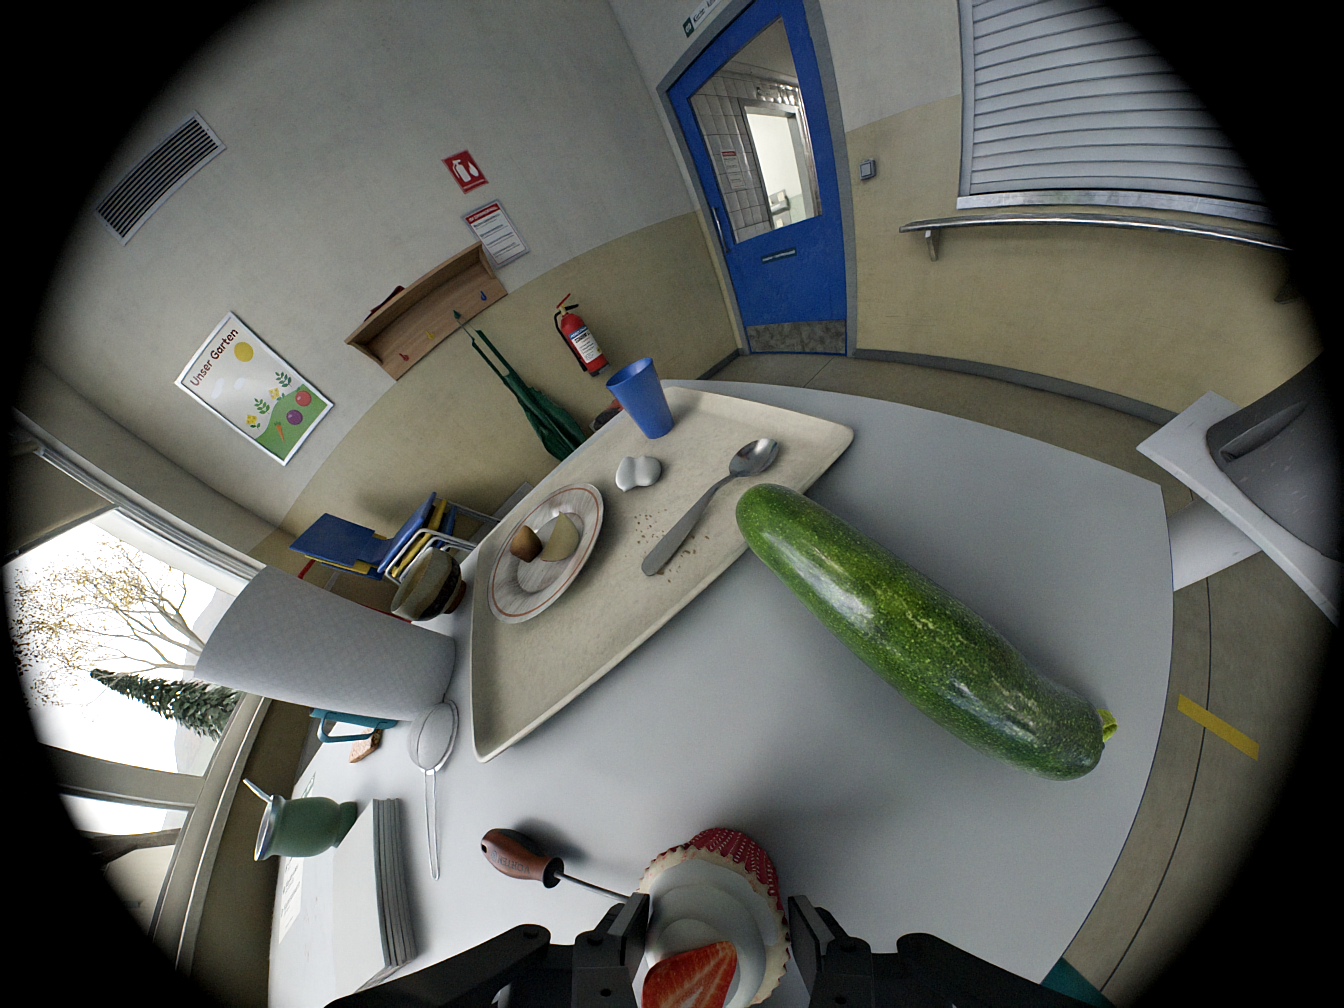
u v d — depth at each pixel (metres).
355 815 0.150
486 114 0.489
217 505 0.436
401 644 0.206
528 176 0.766
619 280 1.351
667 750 0.128
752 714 0.124
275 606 0.108
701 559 0.201
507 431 1.396
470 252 0.754
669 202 1.219
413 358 0.903
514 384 1.242
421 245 0.689
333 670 0.137
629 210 1.133
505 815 0.126
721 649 0.155
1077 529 0.084
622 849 0.097
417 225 0.632
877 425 0.206
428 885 0.093
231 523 0.479
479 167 0.629
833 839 0.073
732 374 2.056
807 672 0.126
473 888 0.091
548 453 1.628
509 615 0.229
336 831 0.120
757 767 0.106
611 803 0.117
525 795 0.133
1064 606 0.074
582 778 0.131
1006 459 0.131
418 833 0.126
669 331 1.743
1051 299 0.485
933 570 0.123
